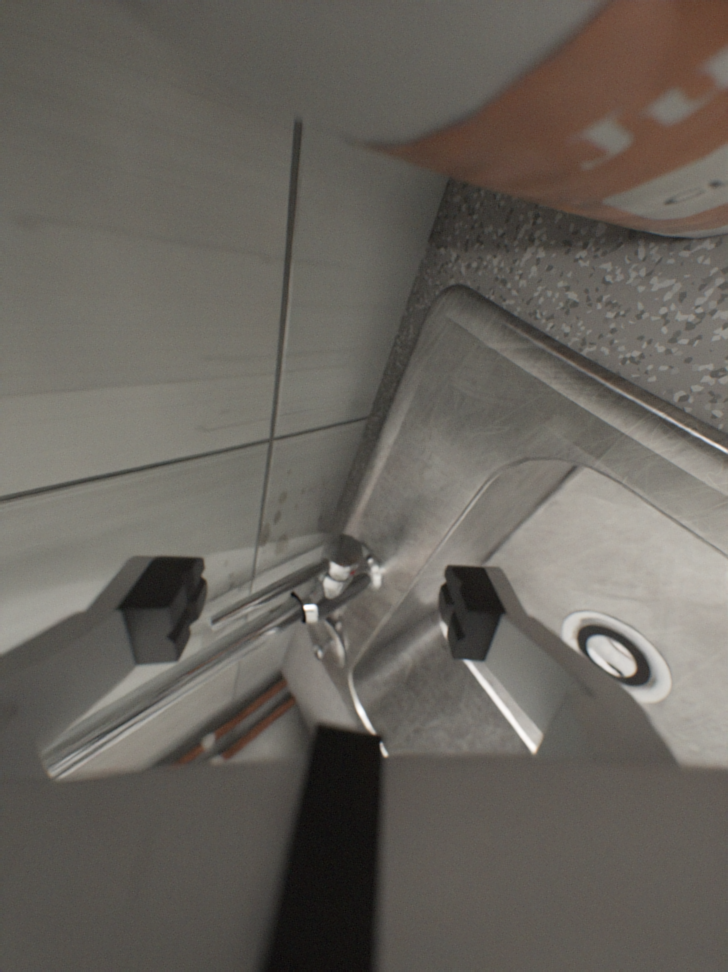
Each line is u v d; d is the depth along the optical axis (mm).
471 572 96
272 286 177
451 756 53
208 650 273
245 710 679
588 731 65
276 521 331
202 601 96
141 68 114
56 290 134
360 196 175
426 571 318
